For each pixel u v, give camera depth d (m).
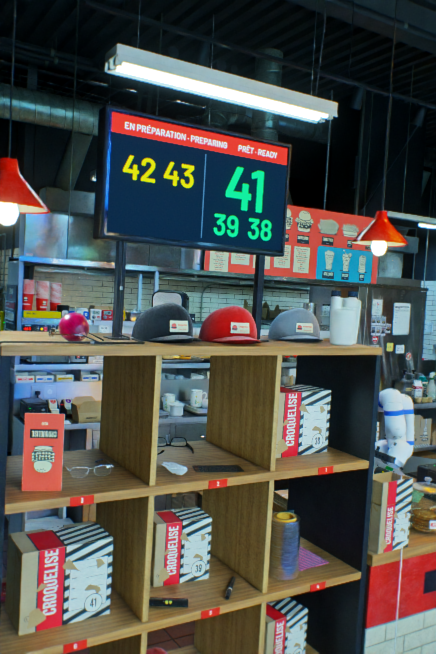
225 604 1.865
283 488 4.903
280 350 1.894
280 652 2.176
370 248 5.624
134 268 4.461
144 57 2.737
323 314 6.128
